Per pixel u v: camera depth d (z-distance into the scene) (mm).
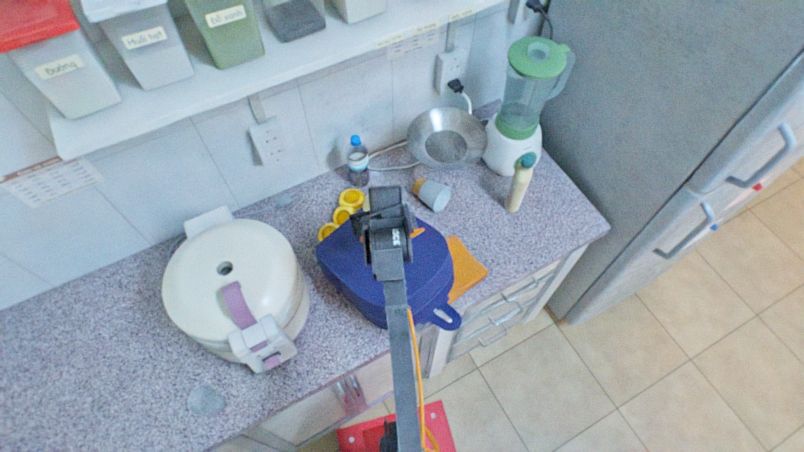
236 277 993
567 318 1998
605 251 1567
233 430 1103
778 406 1951
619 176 1358
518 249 1343
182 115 777
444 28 1244
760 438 1891
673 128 1127
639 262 1485
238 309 927
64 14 640
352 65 1185
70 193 1066
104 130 746
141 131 763
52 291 1263
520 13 1288
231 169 1257
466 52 1360
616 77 1215
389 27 874
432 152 1272
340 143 1396
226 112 1106
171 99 780
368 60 1199
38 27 626
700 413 1933
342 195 1383
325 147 1377
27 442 1086
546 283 1654
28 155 949
